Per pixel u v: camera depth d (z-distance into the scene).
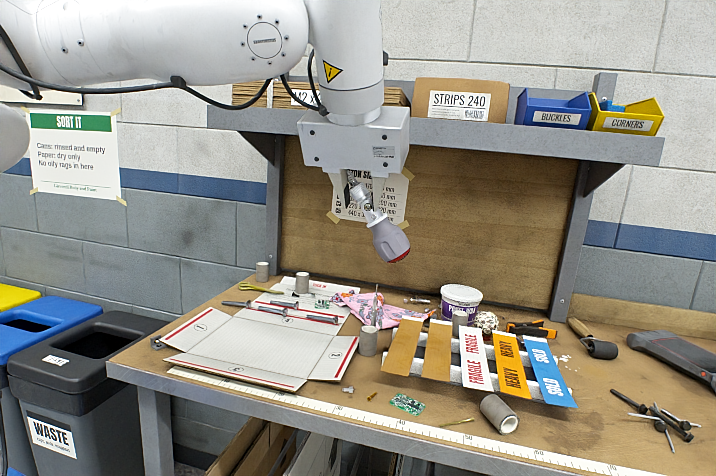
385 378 0.696
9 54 0.326
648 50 0.890
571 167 0.942
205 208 1.265
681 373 0.787
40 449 1.108
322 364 0.714
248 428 0.946
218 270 1.302
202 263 1.312
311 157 0.493
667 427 0.613
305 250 1.159
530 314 1.041
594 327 0.988
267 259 1.167
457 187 1.017
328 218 1.121
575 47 0.925
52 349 1.115
